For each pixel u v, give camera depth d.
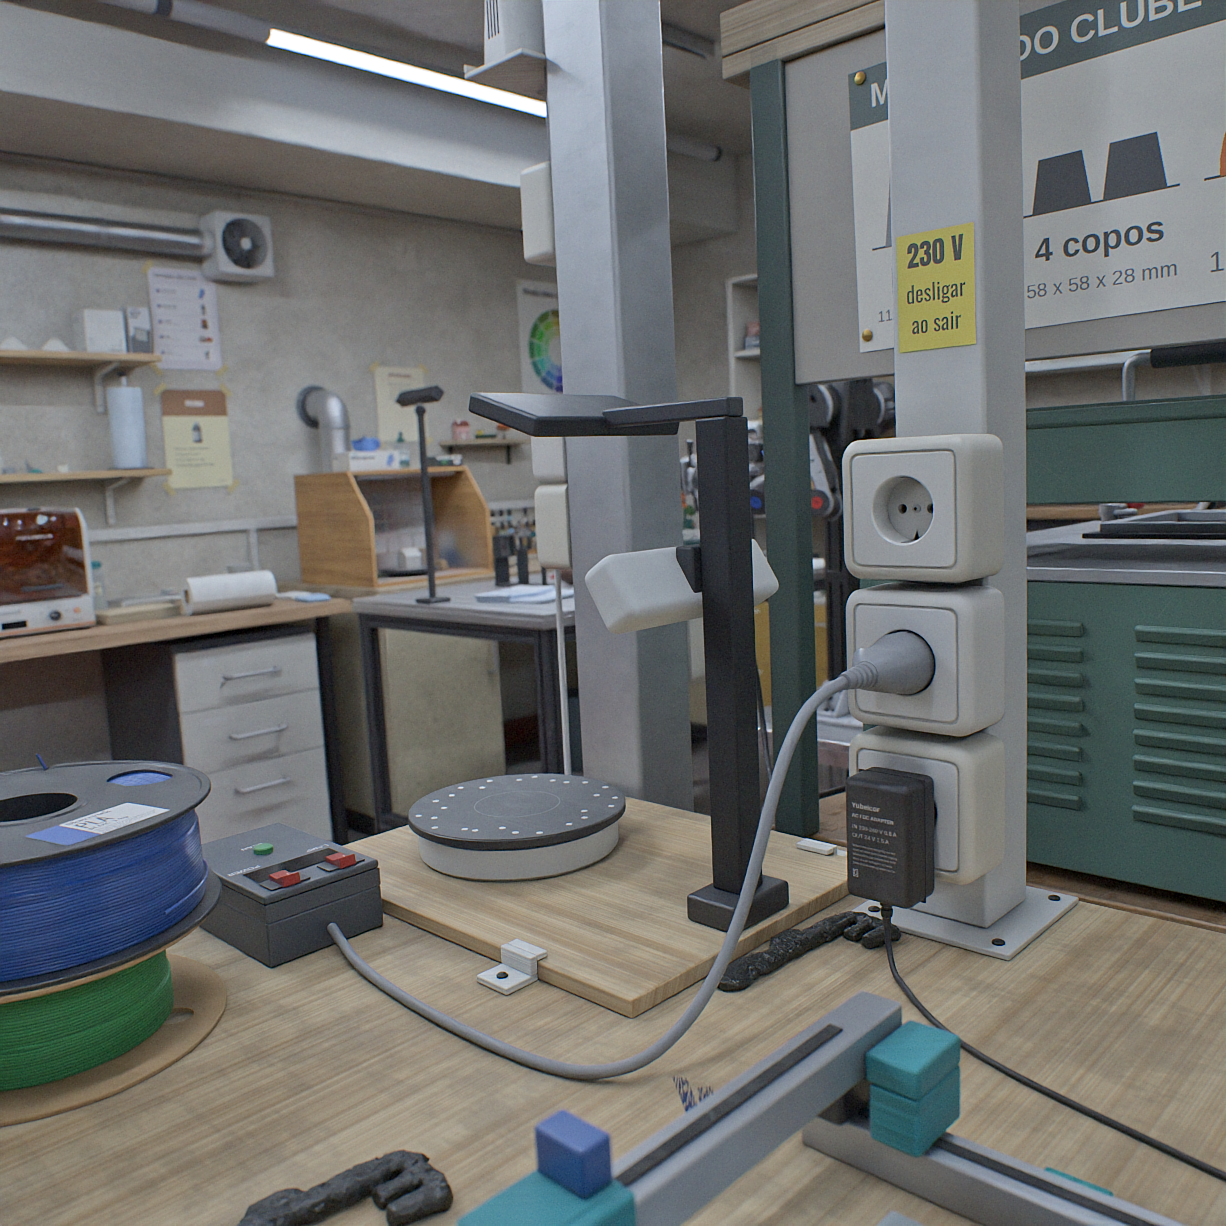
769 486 0.995
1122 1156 0.453
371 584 3.087
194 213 3.255
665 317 1.012
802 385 0.977
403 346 3.824
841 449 2.347
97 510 3.097
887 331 0.899
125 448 3.010
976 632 0.613
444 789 0.897
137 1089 0.545
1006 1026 0.566
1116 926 0.678
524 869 0.775
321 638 3.016
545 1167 0.325
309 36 2.793
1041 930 0.672
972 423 0.641
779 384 0.974
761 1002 0.607
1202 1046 0.534
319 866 0.721
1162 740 0.804
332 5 2.775
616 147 0.954
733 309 4.034
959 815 0.628
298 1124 0.510
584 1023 0.594
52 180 2.958
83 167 3.005
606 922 0.699
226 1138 0.500
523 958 0.646
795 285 0.956
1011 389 0.659
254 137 2.883
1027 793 0.883
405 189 3.489
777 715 1.020
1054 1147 0.463
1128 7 0.738
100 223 2.965
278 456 3.500
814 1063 0.400
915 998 0.594
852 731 2.337
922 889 0.626
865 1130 0.433
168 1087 0.546
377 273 3.731
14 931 0.518
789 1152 0.452
